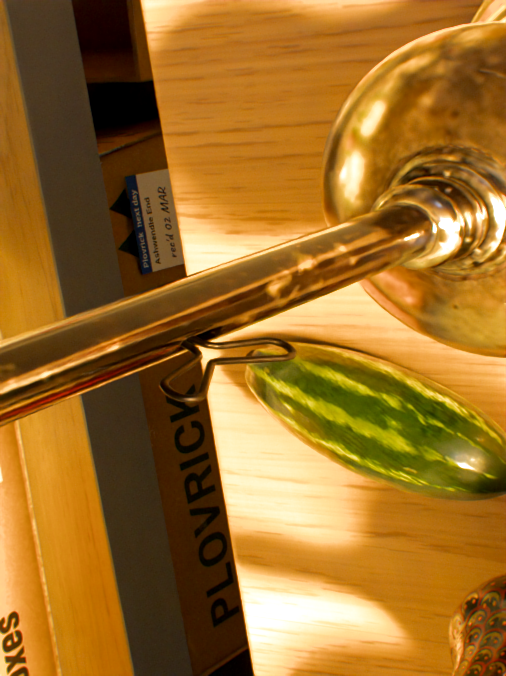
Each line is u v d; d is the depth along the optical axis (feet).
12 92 2.814
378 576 1.480
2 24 2.778
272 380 1.372
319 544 1.504
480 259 0.901
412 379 1.331
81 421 2.975
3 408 0.606
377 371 1.337
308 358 1.366
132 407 3.066
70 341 0.640
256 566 1.552
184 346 0.694
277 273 0.749
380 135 0.935
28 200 2.873
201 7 1.386
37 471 3.075
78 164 2.916
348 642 1.523
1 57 2.802
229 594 3.616
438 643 1.469
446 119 0.907
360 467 1.331
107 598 3.085
